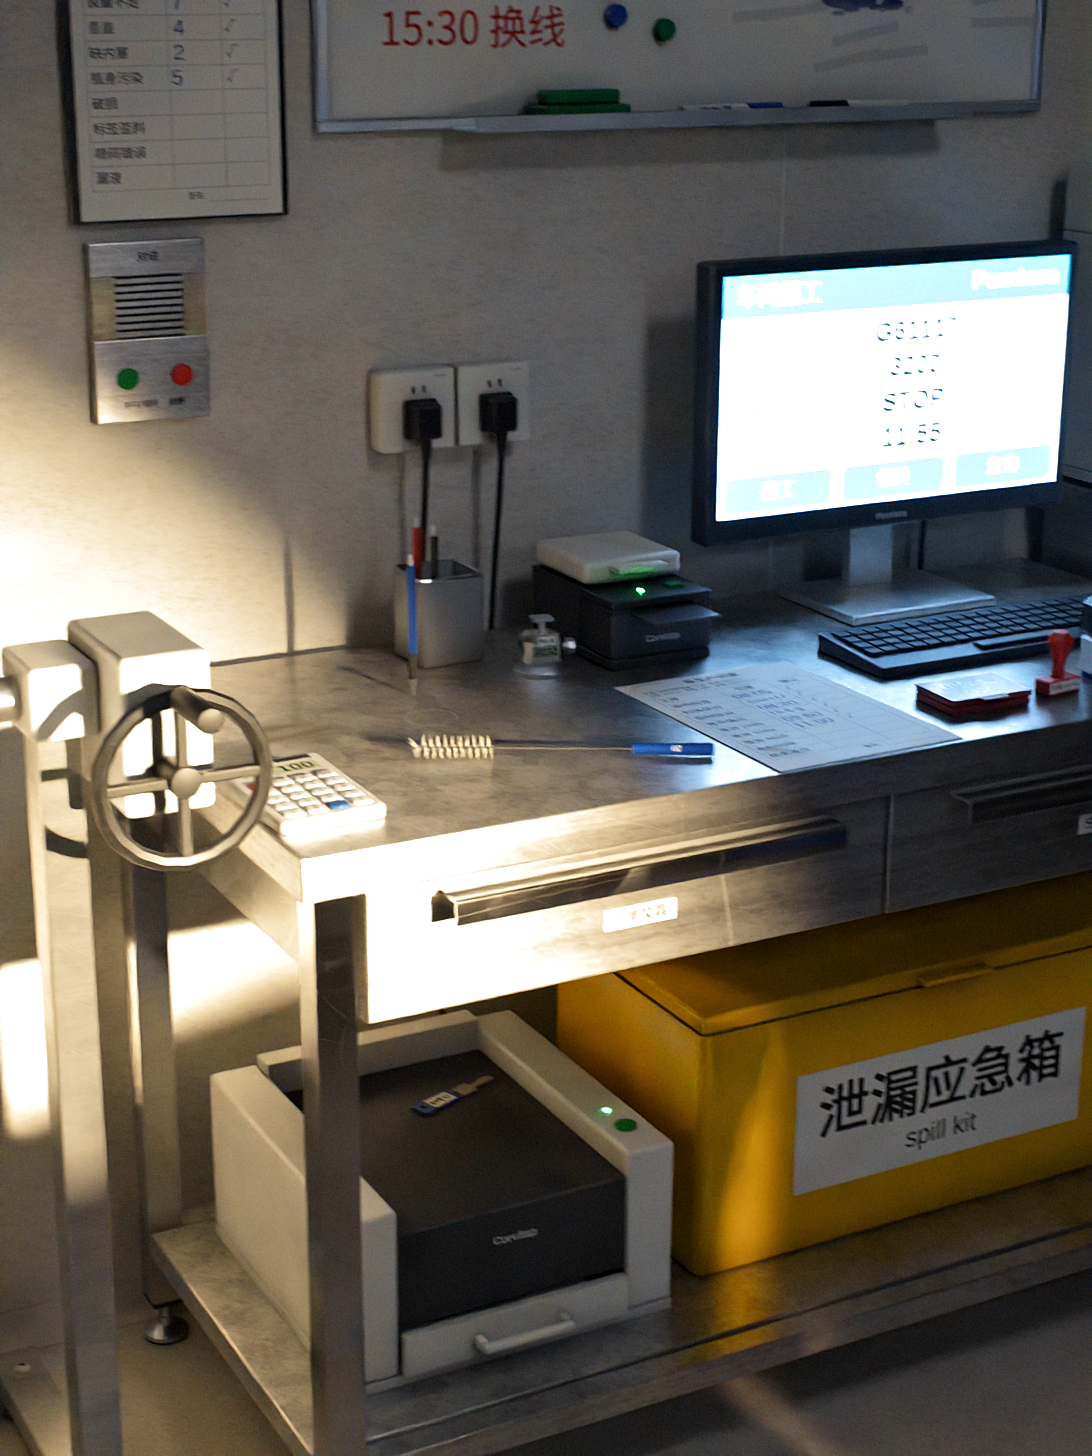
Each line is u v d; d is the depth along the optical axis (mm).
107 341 2368
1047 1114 2673
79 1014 2102
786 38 2643
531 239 2574
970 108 2705
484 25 2470
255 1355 2357
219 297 2426
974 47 2764
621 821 2101
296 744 2249
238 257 2424
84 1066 2119
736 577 2822
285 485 2517
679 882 2117
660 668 2495
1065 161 2884
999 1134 2645
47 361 2360
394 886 2009
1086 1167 2731
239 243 2421
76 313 2361
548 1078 2518
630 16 2546
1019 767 2306
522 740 2263
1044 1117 2672
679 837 2146
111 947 2568
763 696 2396
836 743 2253
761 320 2573
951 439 2738
